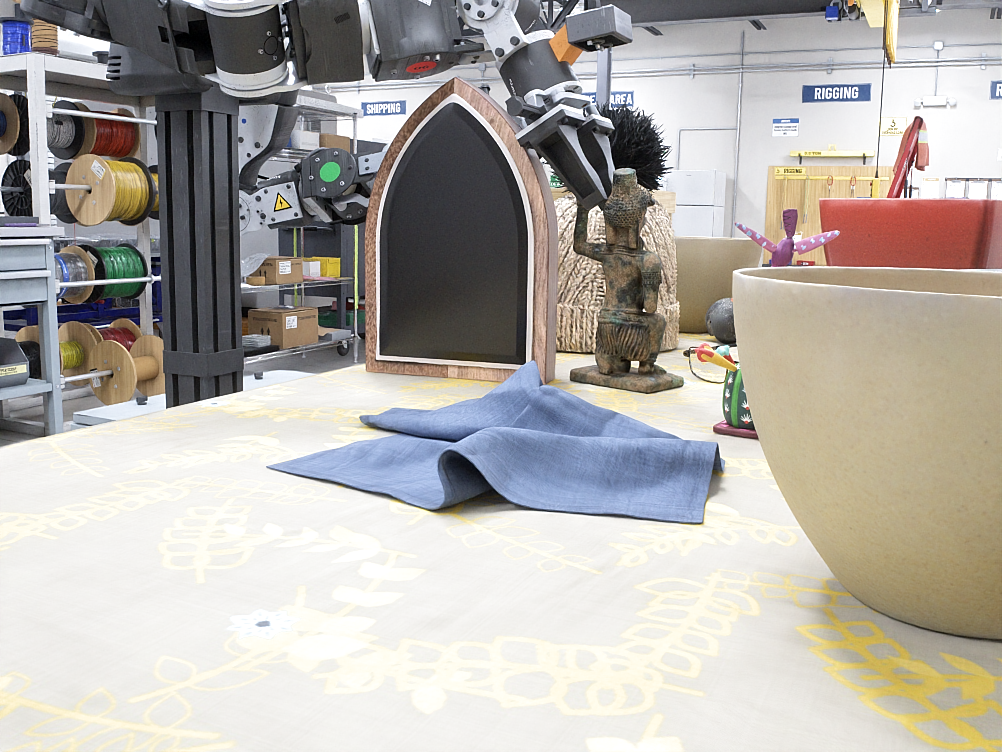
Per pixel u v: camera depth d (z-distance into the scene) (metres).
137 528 0.407
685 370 0.879
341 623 0.317
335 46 0.735
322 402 0.694
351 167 1.113
